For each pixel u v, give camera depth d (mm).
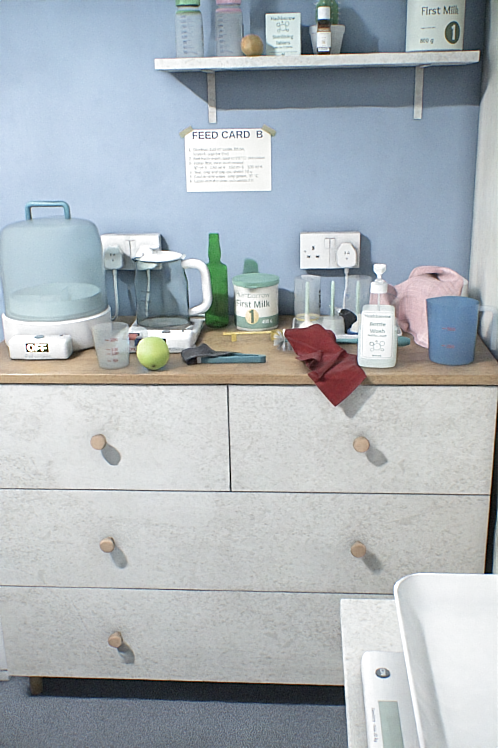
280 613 1866
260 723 1930
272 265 2109
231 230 2089
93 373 1714
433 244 2064
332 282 1960
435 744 942
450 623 1181
